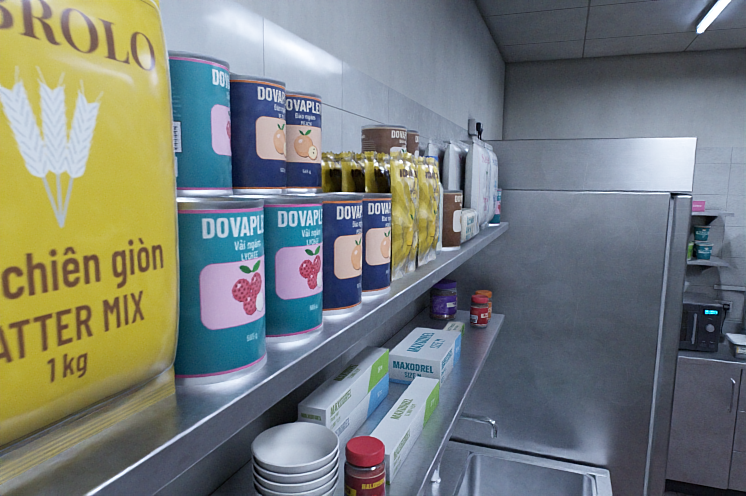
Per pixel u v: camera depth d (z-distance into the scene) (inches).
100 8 8.77
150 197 9.96
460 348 52.40
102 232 8.92
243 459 31.89
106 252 9.02
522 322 71.11
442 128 76.56
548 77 139.02
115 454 9.39
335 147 41.85
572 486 68.57
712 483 116.58
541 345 70.60
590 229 66.58
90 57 8.49
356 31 44.48
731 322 130.42
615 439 68.72
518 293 70.81
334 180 27.52
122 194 9.28
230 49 28.33
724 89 125.42
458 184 49.85
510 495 71.74
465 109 92.38
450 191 38.26
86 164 8.54
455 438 76.70
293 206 15.68
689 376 115.54
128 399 10.85
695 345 117.99
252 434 32.70
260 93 19.82
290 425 28.56
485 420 62.26
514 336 71.74
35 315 7.85
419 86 63.77
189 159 16.50
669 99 129.78
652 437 67.43
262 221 13.78
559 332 69.54
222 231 12.41
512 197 69.50
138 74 9.48
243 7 29.21
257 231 13.38
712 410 114.76
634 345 66.45
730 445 114.35
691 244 122.72
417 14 61.21
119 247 9.28
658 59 129.52
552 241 68.40
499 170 69.65
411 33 59.40
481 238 47.63
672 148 62.20
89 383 9.03
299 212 15.83
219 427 11.33
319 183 24.37
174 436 10.09
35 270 7.81
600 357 68.10
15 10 7.31
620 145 64.14
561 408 70.71
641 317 65.75
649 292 65.06
